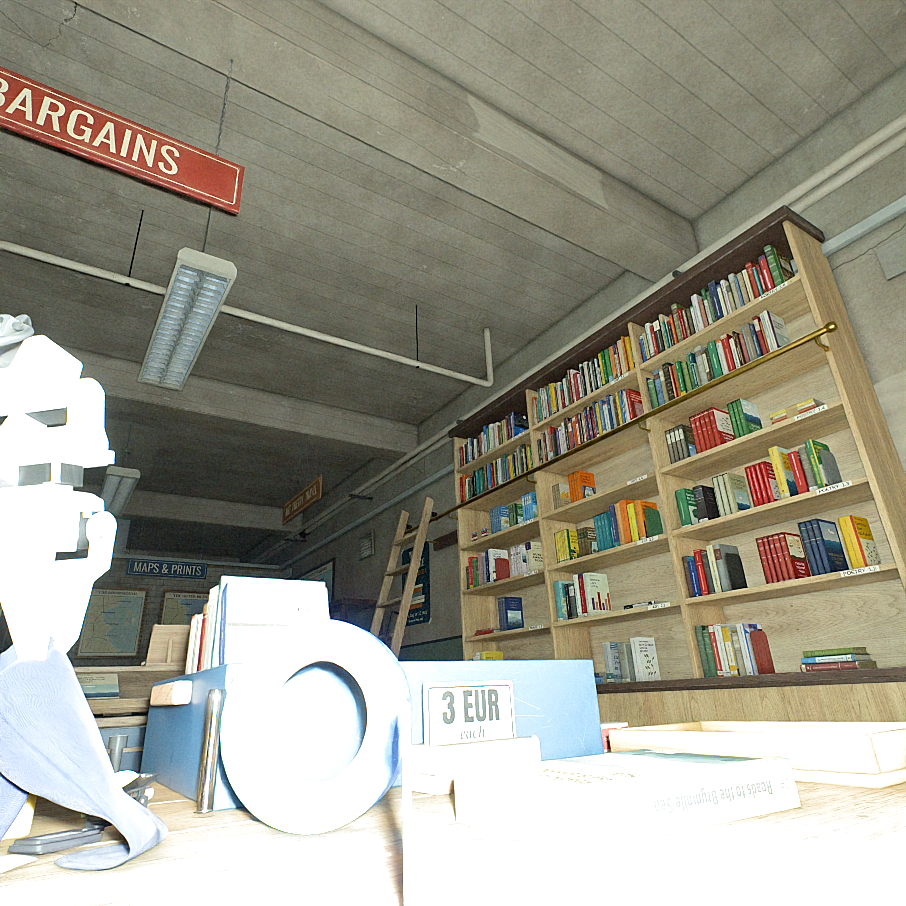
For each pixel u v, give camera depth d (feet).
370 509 21.296
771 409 9.364
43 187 9.993
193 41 6.892
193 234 11.135
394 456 18.971
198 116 8.918
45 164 9.578
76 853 1.116
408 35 7.961
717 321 9.381
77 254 11.486
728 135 9.636
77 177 9.837
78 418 1.214
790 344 8.016
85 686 6.783
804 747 1.566
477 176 8.867
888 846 0.969
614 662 10.116
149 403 14.977
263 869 0.977
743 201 10.534
